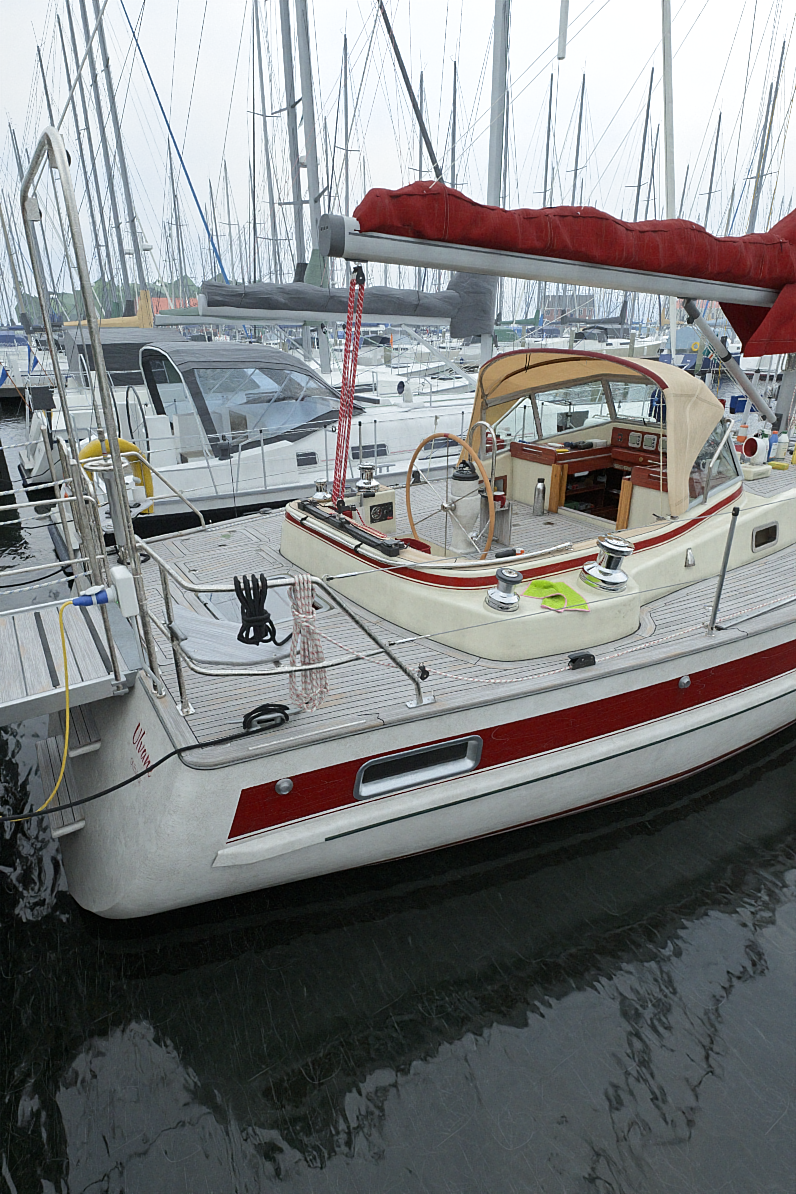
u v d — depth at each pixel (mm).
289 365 7149
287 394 9030
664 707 2987
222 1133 2078
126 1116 2125
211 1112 2134
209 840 2274
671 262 4214
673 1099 2160
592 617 2917
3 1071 2257
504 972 2588
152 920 2828
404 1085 2206
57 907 2895
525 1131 2077
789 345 5090
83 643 3031
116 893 2485
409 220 3202
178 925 2803
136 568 2421
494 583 3036
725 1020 2404
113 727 2911
